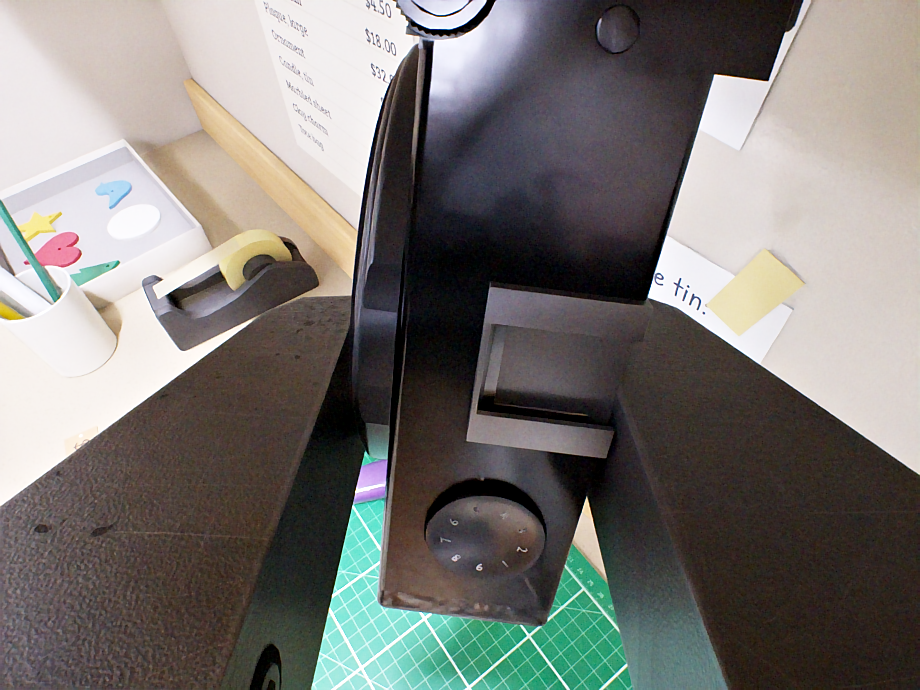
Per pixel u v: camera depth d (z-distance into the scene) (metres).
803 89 0.158
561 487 0.077
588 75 0.053
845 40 0.144
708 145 0.191
